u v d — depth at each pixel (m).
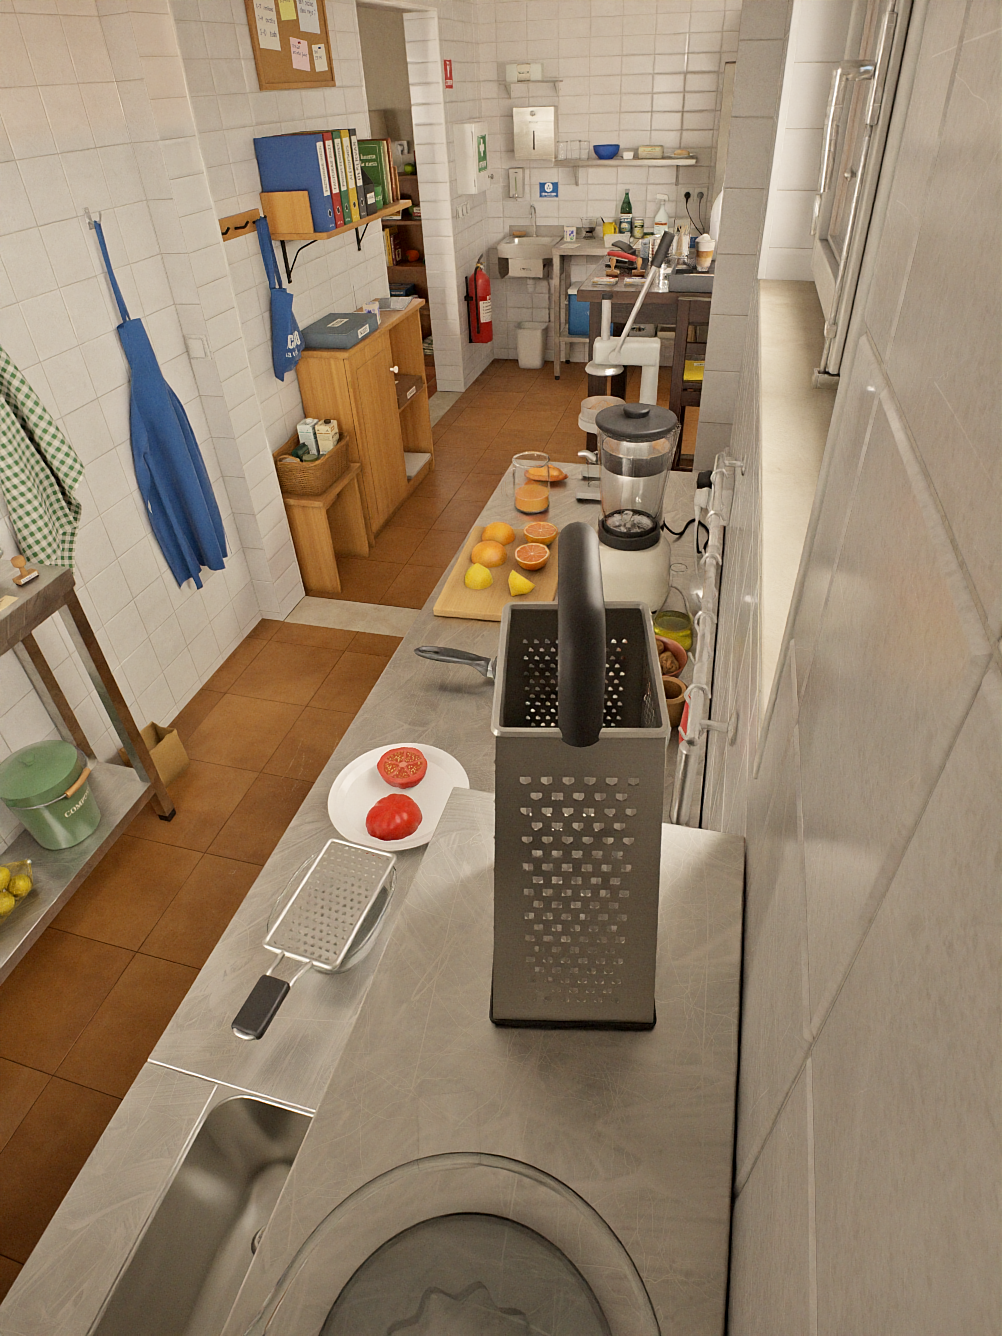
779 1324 0.205
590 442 3.415
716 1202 0.311
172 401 2.431
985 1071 0.110
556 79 4.720
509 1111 0.344
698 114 4.644
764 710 0.508
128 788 2.207
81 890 2.141
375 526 3.571
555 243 5.054
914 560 0.185
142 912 2.078
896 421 0.225
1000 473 0.136
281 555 3.095
